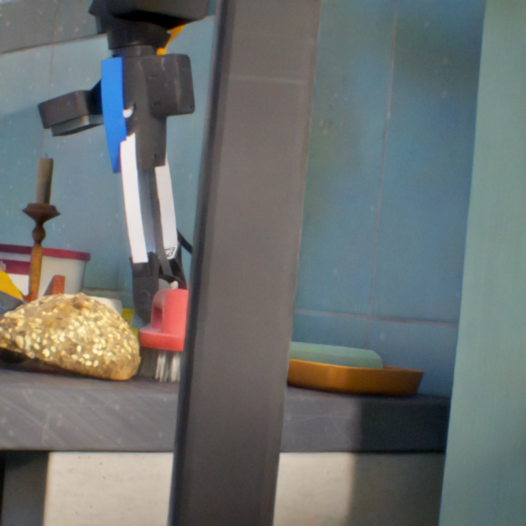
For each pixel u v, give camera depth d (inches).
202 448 18.99
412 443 41.20
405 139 46.78
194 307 19.11
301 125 19.26
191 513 18.95
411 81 46.81
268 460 19.09
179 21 45.18
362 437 39.79
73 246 62.58
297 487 38.45
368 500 40.33
